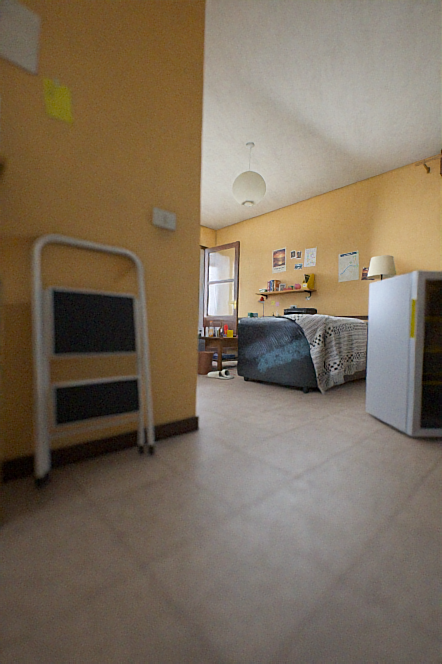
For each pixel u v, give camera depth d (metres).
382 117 3.004
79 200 1.147
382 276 3.953
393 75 2.510
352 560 0.698
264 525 0.815
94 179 1.183
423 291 1.488
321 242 4.711
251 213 5.580
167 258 1.422
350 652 0.498
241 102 2.850
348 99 2.781
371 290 1.913
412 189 3.792
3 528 0.778
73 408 1.034
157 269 1.387
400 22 2.080
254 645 0.505
